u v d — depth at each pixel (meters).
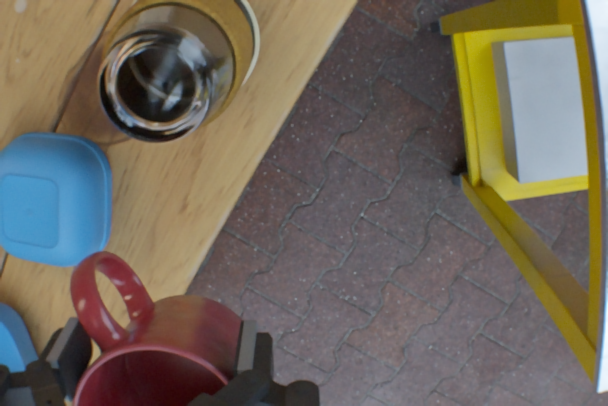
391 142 1.360
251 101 0.411
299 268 1.456
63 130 0.426
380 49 1.308
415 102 1.333
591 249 0.511
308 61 0.401
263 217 1.429
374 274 1.446
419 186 1.381
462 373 1.500
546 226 1.384
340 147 1.372
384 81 1.326
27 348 0.449
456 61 1.111
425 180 1.378
